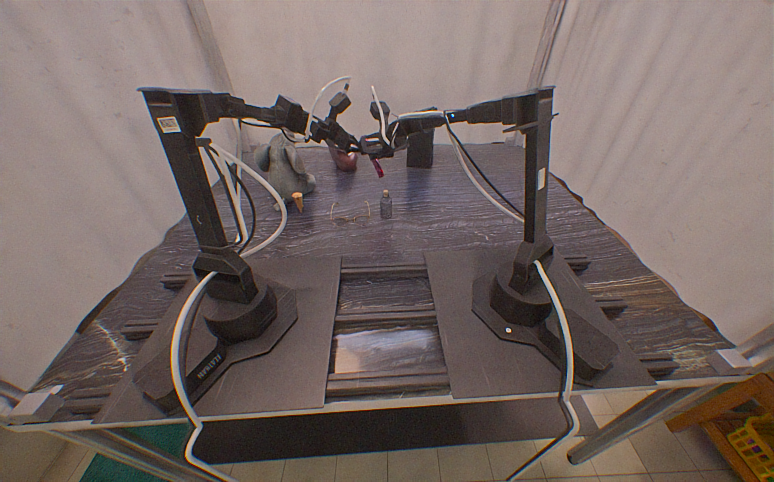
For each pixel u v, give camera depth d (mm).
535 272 532
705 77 643
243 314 524
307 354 549
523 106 425
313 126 733
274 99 1299
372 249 840
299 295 661
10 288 519
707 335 625
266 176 1192
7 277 517
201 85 1091
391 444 941
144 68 833
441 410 1020
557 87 1170
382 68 1242
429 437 956
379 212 989
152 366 476
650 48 777
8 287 516
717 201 624
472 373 522
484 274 702
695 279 672
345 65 1226
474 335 582
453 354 551
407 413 1012
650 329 636
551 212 993
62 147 619
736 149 582
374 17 1118
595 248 847
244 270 505
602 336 523
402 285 732
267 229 912
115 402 482
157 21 887
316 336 579
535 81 1271
